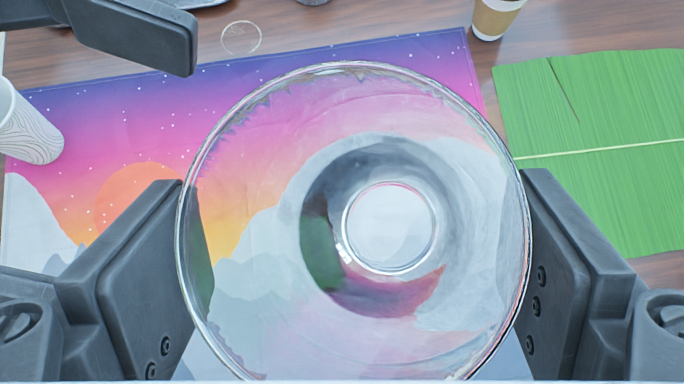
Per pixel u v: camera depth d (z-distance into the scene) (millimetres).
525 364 514
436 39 635
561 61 620
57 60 640
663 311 61
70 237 568
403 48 632
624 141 587
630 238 552
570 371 74
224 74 627
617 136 589
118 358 77
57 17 153
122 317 75
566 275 70
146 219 87
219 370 520
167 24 143
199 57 636
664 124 592
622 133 590
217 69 629
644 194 567
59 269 557
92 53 642
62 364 66
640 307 61
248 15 654
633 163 578
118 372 77
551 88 610
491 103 607
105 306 72
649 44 626
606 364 63
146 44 154
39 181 589
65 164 595
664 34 630
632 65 617
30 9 154
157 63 165
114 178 588
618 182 572
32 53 644
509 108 603
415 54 629
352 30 643
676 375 51
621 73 614
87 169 593
